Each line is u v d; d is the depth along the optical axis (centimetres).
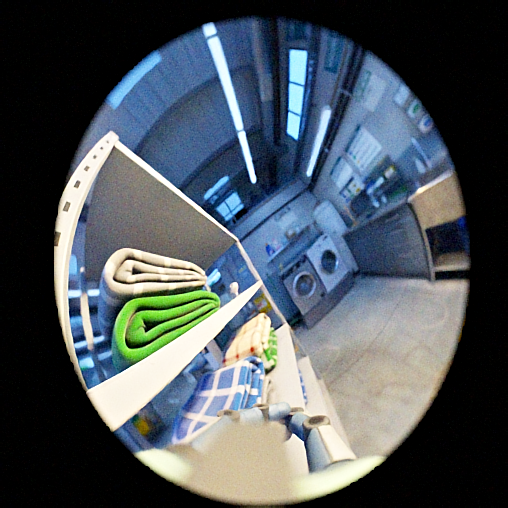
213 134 152.8
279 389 28.6
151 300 13.4
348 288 163.7
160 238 31.2
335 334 114.5
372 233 95.2
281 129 175.3
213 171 236.1
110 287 5.8
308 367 61.5
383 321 63.6
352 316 113.0
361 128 53.2
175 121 80.7
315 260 183.4
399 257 63.0
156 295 16.2
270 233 255.9
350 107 43.4
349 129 68.5
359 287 143.5
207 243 60.7
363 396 29.9
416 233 34.0
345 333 101.5
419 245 33.2
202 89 56.5
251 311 249.9
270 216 254.7
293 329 208.4
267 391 26.0
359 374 48.0
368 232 101.6
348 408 31.0
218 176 260.8
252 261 257.1
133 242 21.1
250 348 43.5
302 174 235.2
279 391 27.7
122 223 14.2
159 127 67.8
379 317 71.9
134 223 18.1
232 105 68.9
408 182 36.0
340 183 149.4
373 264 113.0
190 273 31.2
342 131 79.4
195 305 25.9
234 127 163.1
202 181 237.8
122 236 16.0
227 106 112.0
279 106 119.6
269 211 259.7
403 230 48.9
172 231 34.3
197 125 114.8
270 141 173.3
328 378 69.3
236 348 47.9
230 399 16.6
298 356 130.4
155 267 18.0
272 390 28.4
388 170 50.5
